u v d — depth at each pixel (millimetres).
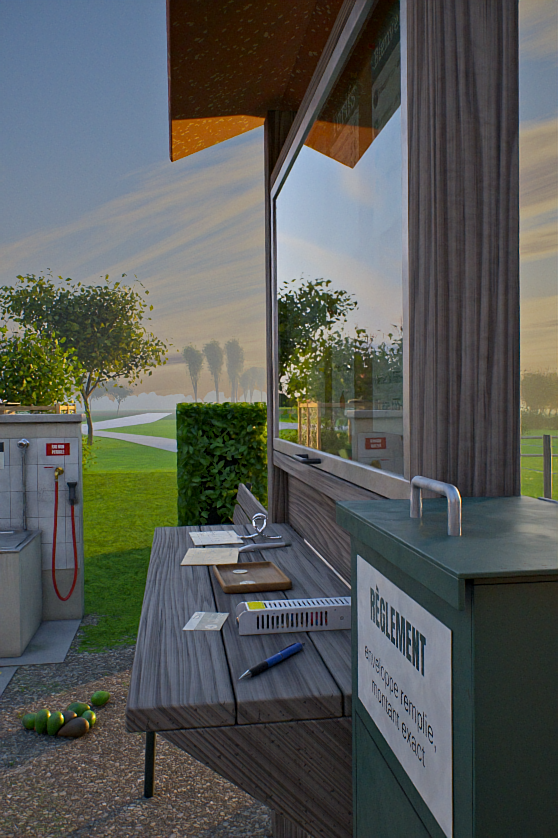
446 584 400
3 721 2755
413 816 499
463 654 407
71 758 2458
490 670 395
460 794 414
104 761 2435
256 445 3975
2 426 3979
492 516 573
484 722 395
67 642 3658
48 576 4028
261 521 2582
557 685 401
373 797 601
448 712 428
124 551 5973
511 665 396
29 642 3665
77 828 2049
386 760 562
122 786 2273
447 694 429
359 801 648
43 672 3260
